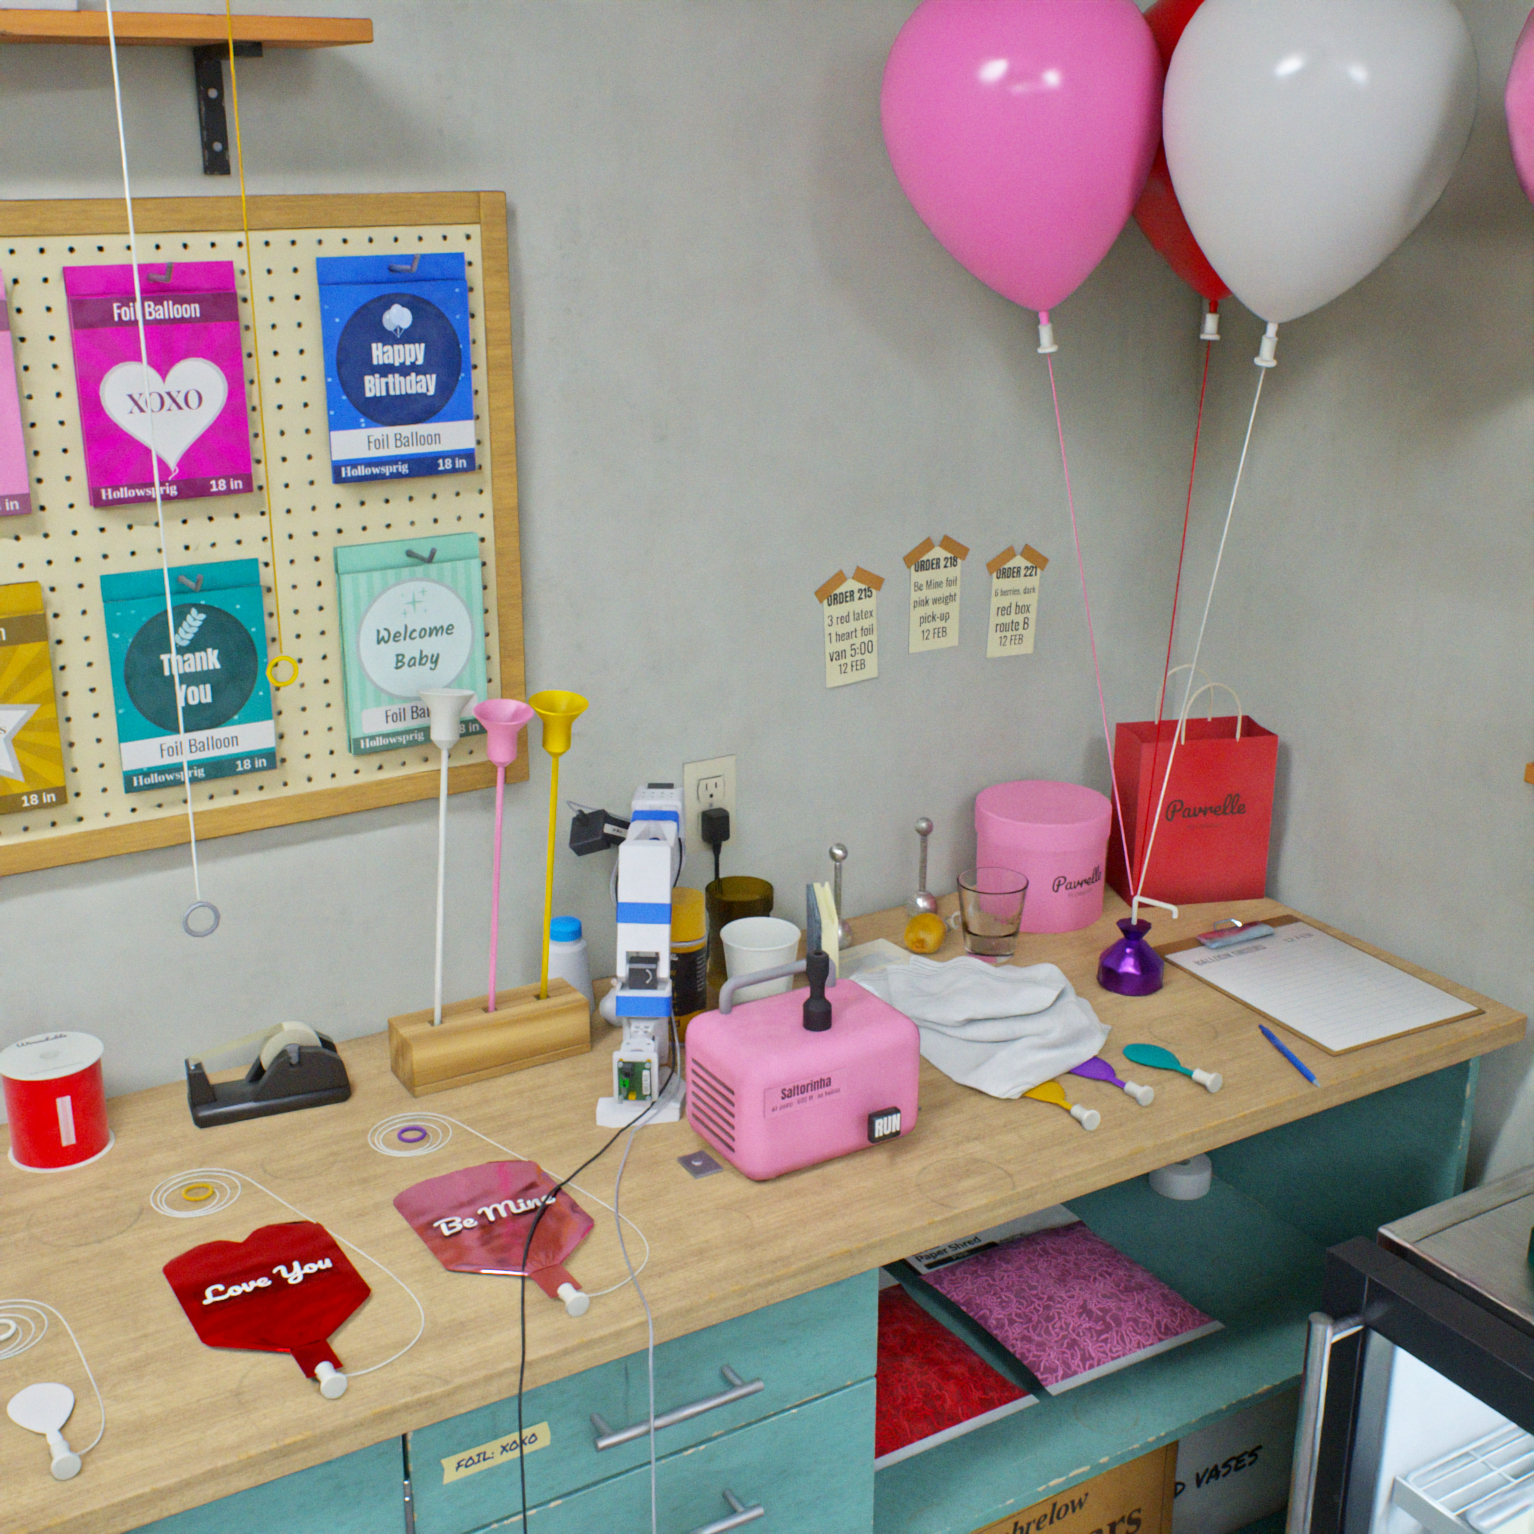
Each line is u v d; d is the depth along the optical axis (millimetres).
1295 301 1793
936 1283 2271
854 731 2344
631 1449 1652
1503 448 2089
